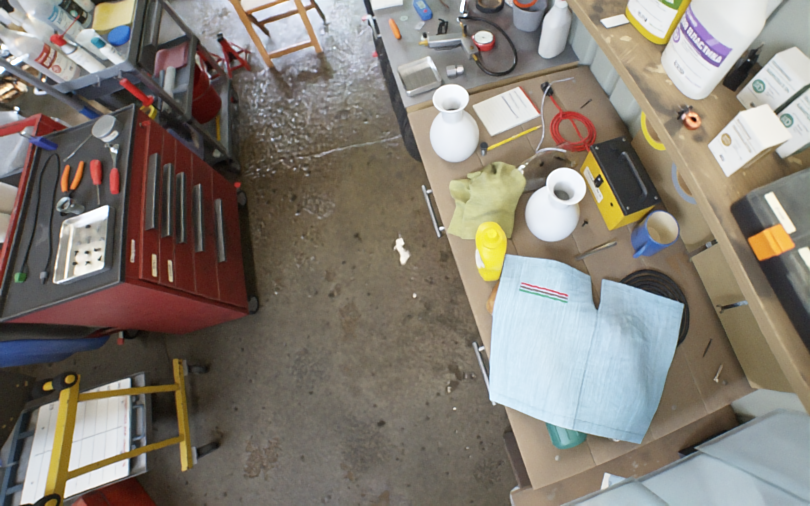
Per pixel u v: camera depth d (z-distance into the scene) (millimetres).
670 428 678
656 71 496
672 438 776
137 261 987
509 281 761
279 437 1488
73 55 1117
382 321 1664
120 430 1225
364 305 1695
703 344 734
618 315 735
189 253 1248
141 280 1005
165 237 1135
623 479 752
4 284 916
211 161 1851
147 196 1090
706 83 439
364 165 1965
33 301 902
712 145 438
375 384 1563
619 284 788
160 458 1465
